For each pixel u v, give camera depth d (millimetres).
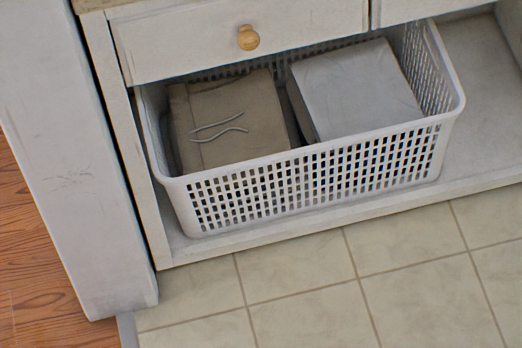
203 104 2303
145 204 2049
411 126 2062
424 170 2245
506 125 2359
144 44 1694
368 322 2264
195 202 2241
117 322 2302
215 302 2311
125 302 2276
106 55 1694
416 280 2305
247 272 2342
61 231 2009
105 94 1768
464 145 2340
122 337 2282
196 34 1703
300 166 2111
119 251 2110
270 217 2260
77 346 2281
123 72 1748
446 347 2224
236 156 2234
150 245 2170
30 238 2422
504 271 2302
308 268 2337
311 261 2345
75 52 1633
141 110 2122
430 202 2287
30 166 1831
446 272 2310
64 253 2071
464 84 2421
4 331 2310
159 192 2332
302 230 2259
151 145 2079
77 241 2048
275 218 2269
